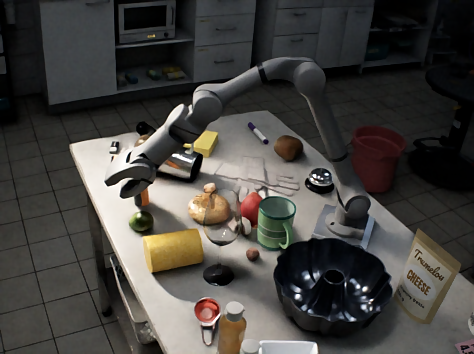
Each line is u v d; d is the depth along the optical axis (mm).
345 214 1232
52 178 2806
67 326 1941
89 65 3352
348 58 4371
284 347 940
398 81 4501
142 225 1225
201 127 1096
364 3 4119
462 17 5544
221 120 1803
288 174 1521
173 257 1107
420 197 2911
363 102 4015
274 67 1043
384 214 1394
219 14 3606
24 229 2415
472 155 3412
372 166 2813
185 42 3795
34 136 3192
